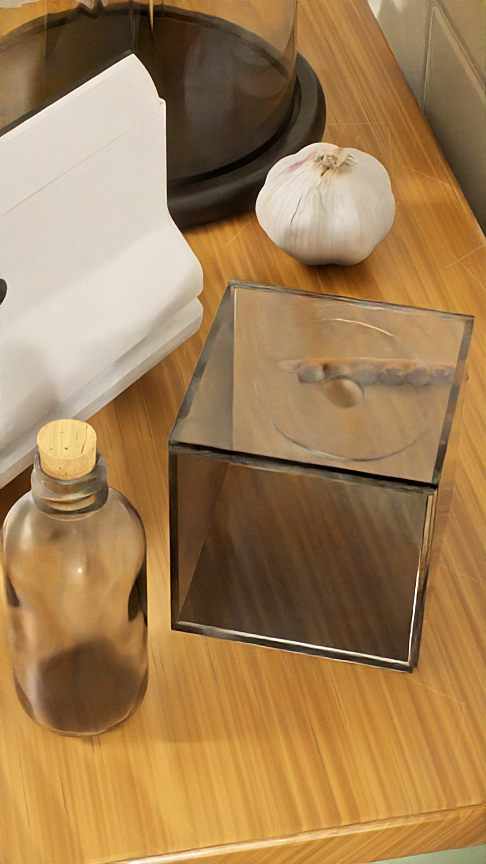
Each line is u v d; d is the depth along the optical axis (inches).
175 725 21.33
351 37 32.84
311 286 27.48
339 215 26.77
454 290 27.46
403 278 27.66
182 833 20.22
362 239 26.88
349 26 33.12
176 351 26.31
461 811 20.55
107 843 20.11
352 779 20.80
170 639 22.30
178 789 20.66
